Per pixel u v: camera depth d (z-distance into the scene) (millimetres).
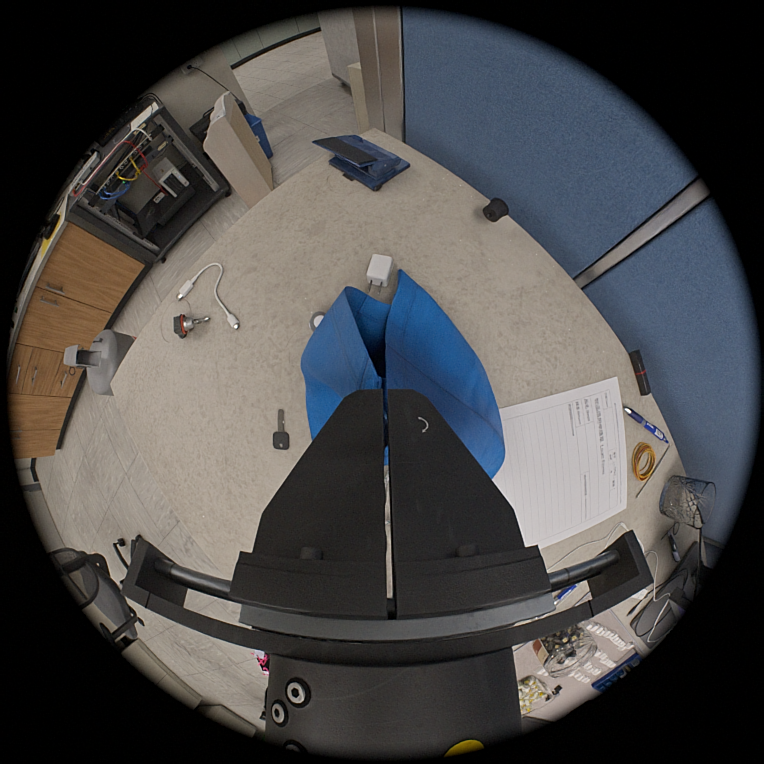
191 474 344
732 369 151
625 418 312
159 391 357
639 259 222
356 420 100
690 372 231
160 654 1024
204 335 357
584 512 306
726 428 187
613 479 306
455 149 332
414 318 275
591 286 335
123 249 936
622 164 151
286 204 366
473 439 220
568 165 212
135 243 935
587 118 138
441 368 274
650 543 287
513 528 64
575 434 316
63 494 1179
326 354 199
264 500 335
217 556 332
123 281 1048
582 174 206
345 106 1229
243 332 353
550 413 321
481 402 281
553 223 311
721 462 210
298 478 79
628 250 228
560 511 309
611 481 306
